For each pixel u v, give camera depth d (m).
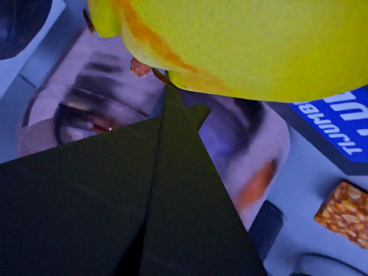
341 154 0.338
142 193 0.073
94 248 0.062
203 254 0.069
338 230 0.427
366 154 0.325
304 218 0.487
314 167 0.413
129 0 0.155
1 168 0.066
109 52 0.354
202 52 0.154
